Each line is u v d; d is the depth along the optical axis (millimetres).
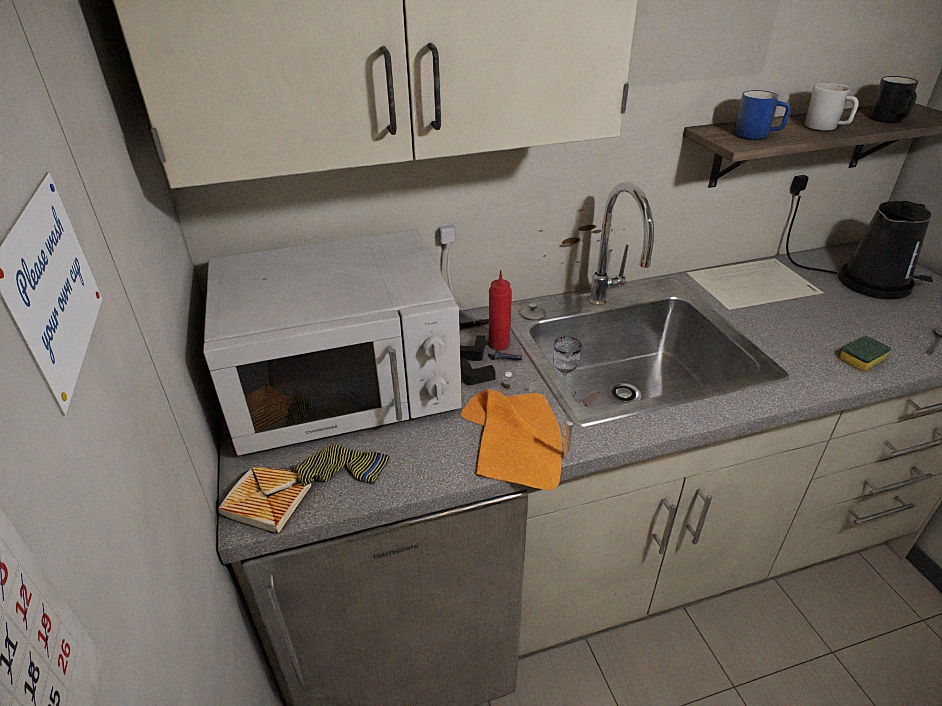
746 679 1772
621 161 1563
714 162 1642
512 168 1487
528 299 1714
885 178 1857
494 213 1541
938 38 1633
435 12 970
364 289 1237
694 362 1703
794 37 1510
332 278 1274
